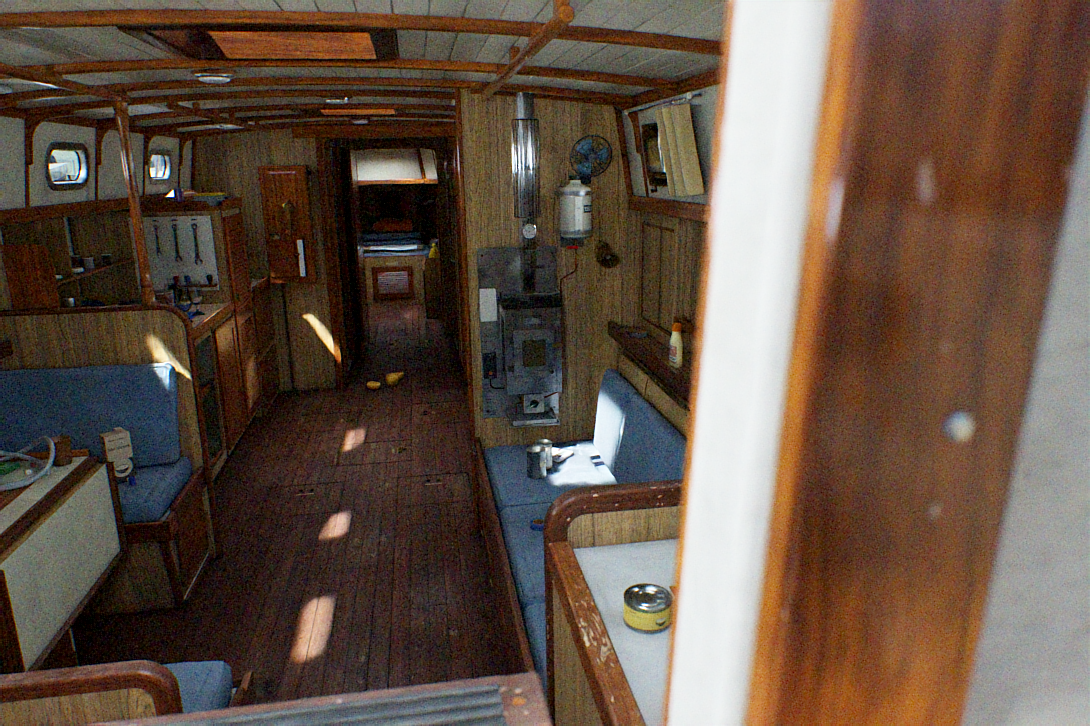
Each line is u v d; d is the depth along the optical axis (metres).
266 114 4.397
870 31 0.175
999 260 0.194
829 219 0.187
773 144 0.221
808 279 0.197
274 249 5.498
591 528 1.424
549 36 1.506
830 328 0.191
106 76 2.475
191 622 2.896
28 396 2.989
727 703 0.263
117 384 3.039
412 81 2.807
